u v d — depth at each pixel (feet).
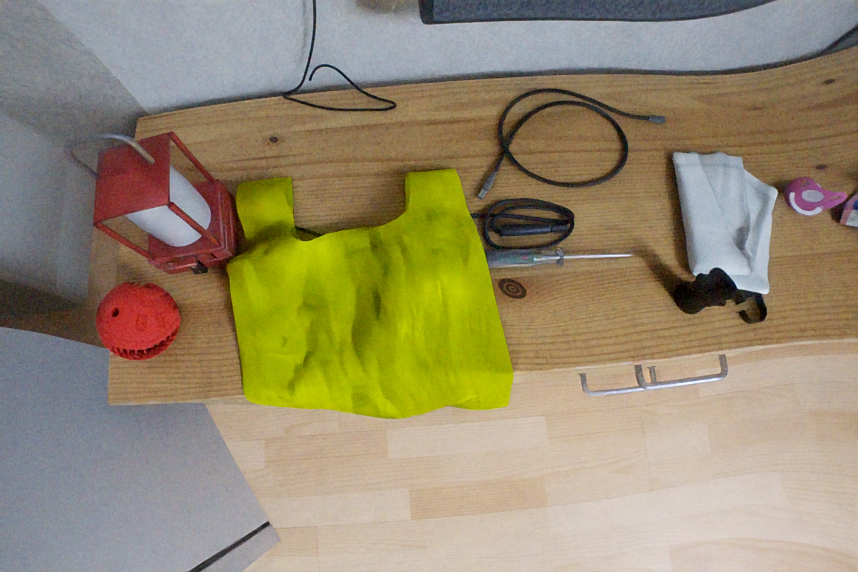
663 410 3.254
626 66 2.113
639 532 3.030
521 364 1.662
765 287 1.657
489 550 3.034
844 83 1.960
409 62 2.026
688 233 1.738
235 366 1.680
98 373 2.221
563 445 3.208
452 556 3.029
